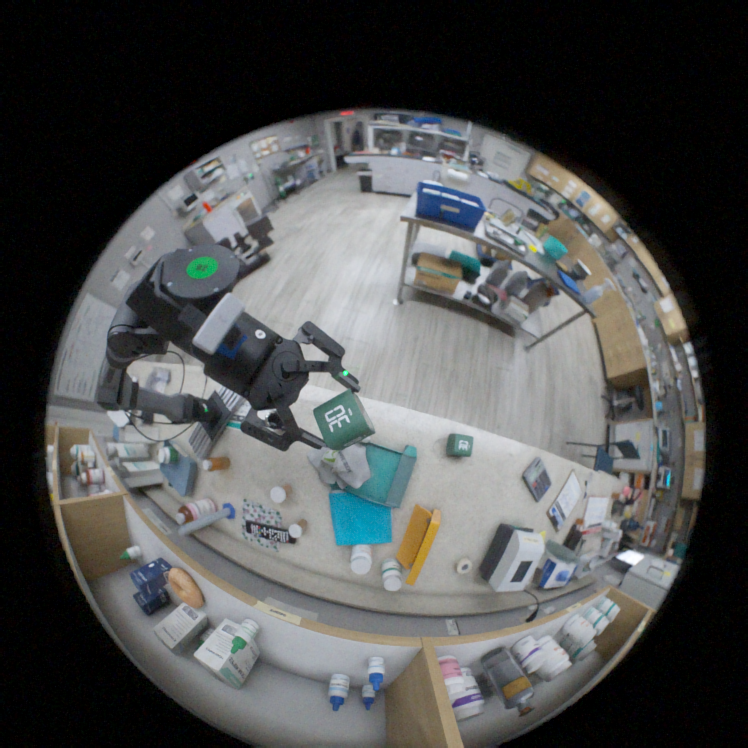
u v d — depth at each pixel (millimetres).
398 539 544
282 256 1550
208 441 525
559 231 1305
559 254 554
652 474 560
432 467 552
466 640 182
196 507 455
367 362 1492
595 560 478
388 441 555
